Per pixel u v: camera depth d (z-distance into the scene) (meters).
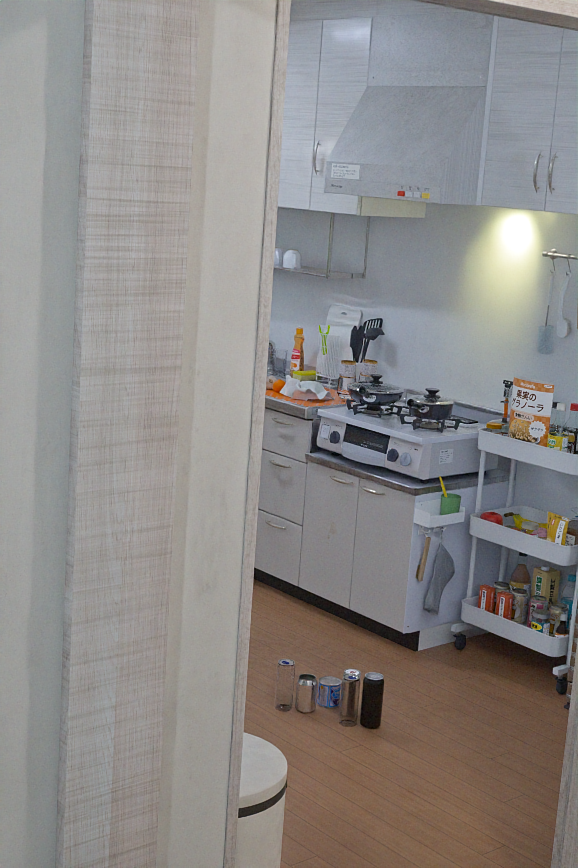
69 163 1.686
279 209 5.968
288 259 5.647
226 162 1.843
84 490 1.763
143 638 1.878
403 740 4.093
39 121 1.647
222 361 1.908
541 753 4.069
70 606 1.791
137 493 1.820
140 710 1.900
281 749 3.972
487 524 4.691
